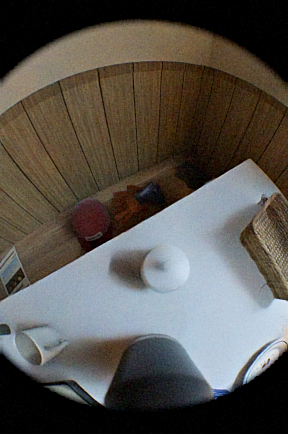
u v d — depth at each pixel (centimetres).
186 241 31.9
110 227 63.4
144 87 40.0
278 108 26.0
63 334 22.4
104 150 56.0
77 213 56.5
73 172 55.6
